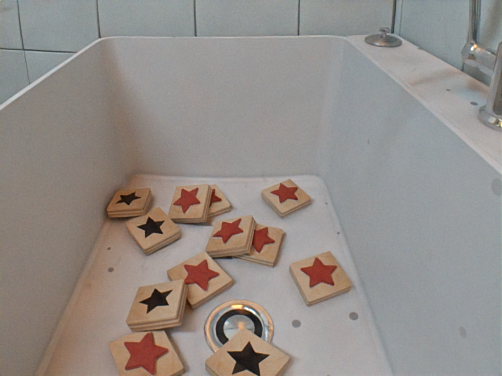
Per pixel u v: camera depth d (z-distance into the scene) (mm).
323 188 561
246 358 231
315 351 248
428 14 481
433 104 288
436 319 180
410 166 294
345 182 471
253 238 425
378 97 399
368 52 471
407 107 322
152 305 291
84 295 317
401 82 350
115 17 615
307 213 498
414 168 286
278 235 434
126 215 467
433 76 358
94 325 274
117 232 448
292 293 337
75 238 364
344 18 608
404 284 244
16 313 210
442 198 229
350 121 489
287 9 607
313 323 287
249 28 614
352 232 405
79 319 279
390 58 437
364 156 416
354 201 422
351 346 247
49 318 253
